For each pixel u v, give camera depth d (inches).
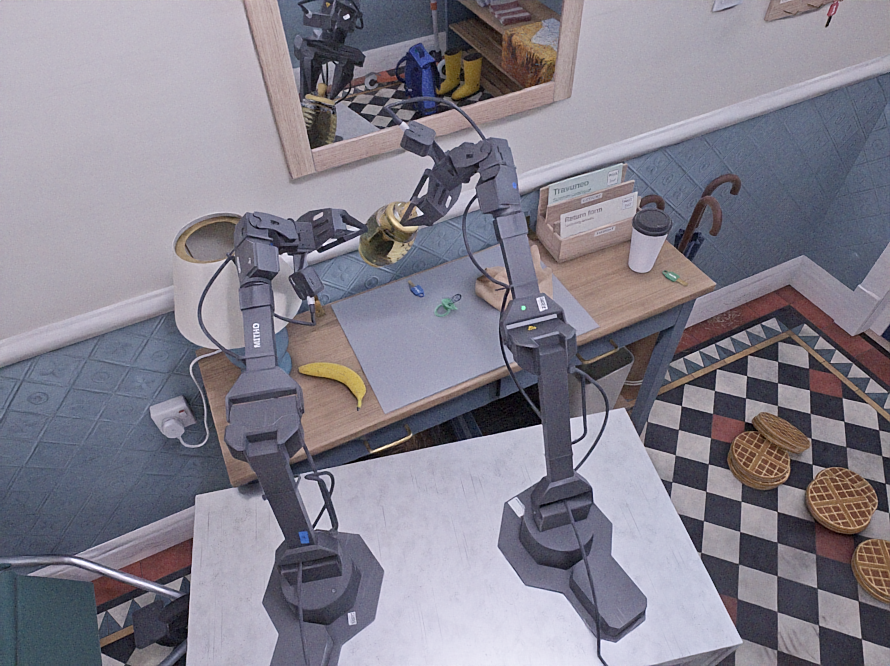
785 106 69.32
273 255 35.33
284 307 45.26
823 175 83.66
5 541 64.11
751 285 95.87
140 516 70.93
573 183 60.32
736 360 91.49
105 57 38.00
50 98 38.26
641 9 52.48
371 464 49.41
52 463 59.37
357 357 54.32
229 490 48.49
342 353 54.86
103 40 37.35
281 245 37.61
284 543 37.91
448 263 61.83
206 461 69.19
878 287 87.48
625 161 64.73
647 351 79.78
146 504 69.88
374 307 58.26
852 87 72.82
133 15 37.12
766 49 62.29
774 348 92.64
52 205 42.73
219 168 46.05
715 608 41.11
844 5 62.76
